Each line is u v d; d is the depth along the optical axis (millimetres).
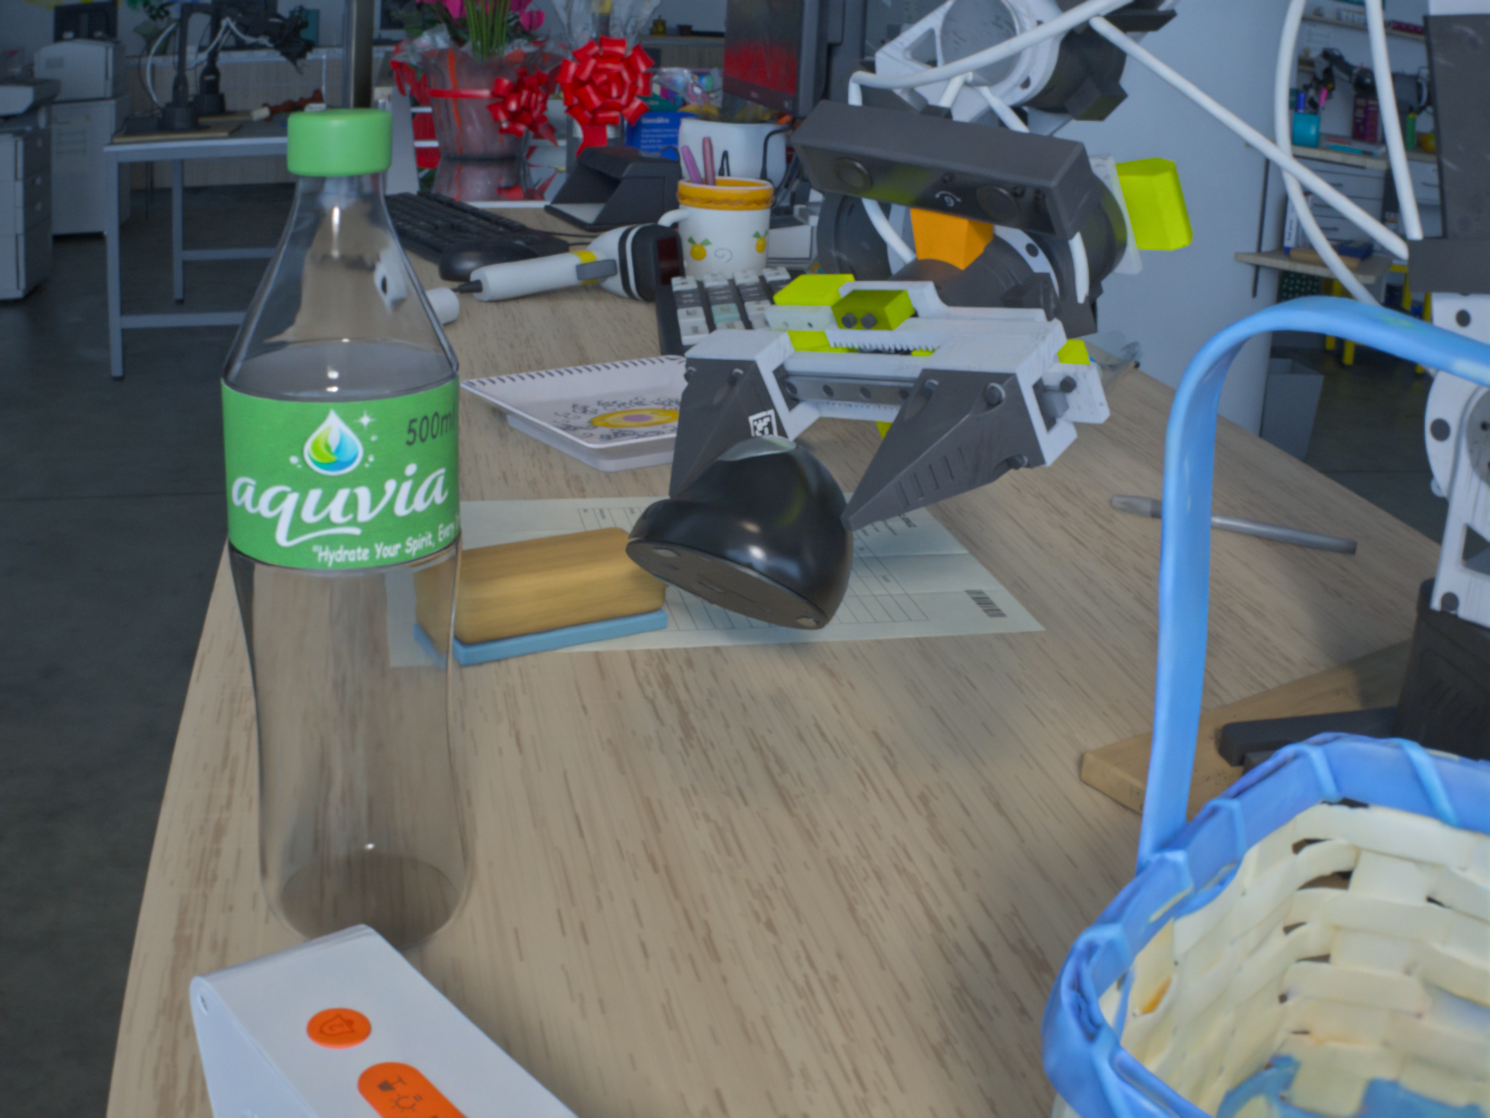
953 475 538
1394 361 6239
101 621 3007
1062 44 609
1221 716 616
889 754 603
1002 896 507
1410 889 344
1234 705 626
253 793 542
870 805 564
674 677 660
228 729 587
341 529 405
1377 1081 353
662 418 1002
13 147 5830
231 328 5635
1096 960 265
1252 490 965
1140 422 1109
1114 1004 284
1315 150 3669
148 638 2946
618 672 662
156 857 494
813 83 1600
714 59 12357
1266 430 4443
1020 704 651
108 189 4625
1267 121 3783
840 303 603
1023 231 634
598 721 617
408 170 2368
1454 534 514
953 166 571
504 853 518
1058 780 587
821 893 506
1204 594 289
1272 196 3892
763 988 453
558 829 536
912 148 584
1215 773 568
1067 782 586
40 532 3474
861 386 601
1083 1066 246
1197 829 305
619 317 1356
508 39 3174
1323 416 5191
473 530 819
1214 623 747
